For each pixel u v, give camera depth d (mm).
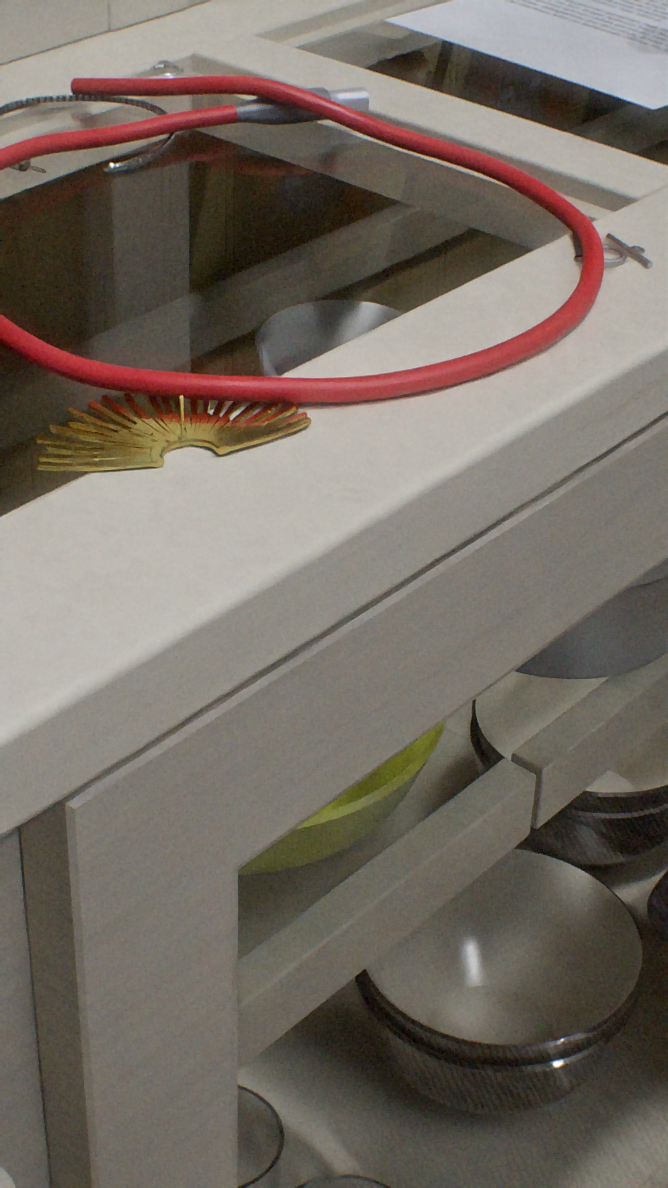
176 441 455
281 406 472
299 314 884
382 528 439
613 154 620
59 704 376
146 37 706
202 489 441
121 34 708
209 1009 543
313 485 444
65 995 498
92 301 1058
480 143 625
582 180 603
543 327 500
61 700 377
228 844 517
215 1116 569
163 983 519
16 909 491
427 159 631
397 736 564
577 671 789
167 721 405
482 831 728
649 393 514
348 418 470
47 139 591
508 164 620
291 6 741
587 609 627
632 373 502
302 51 696
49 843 471
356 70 680
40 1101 533
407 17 736
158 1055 532
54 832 468
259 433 458
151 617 399
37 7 678
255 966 657
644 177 605
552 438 483
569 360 499
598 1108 1100
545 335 499
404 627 543
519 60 697
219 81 627
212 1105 565
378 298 1259
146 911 500
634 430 515
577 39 721
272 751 516
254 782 515
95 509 433
